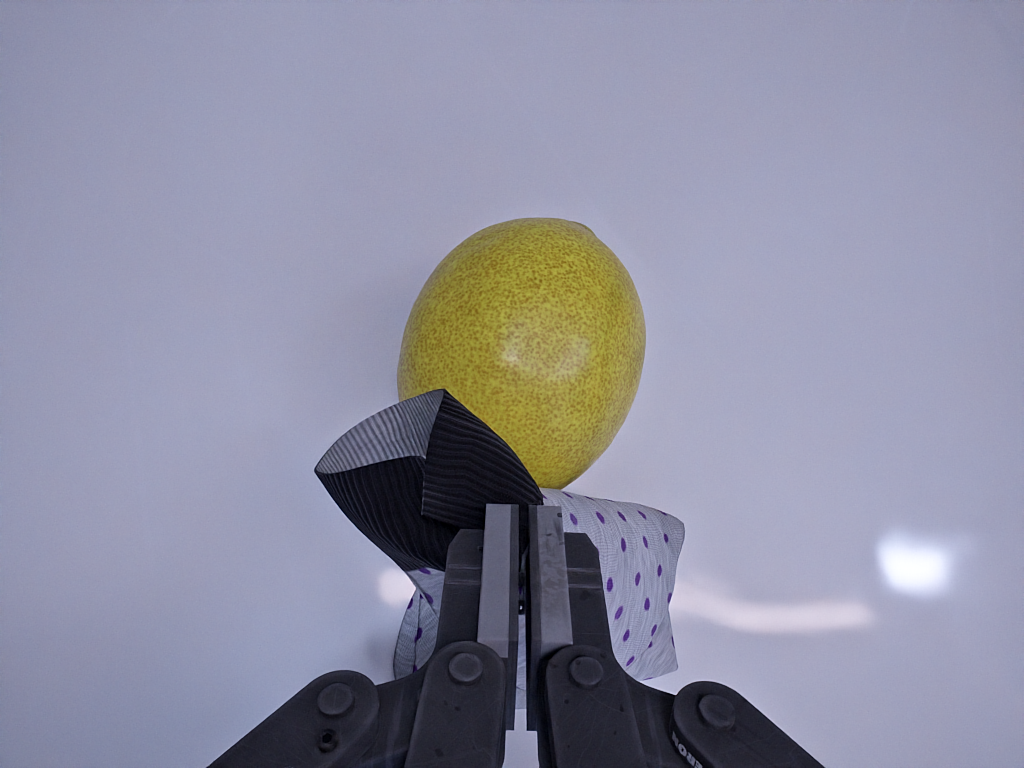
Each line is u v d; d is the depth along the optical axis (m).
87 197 0.263
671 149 0.296
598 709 0.102
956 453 0.272
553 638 0.114
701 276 0.281
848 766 0.237
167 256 0.260
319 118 0.283
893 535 0.260
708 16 0.317
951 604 0.255
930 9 0.331
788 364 0.275
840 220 0.295
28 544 0.229
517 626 0.116
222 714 0.222
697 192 0.292
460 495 0.154
